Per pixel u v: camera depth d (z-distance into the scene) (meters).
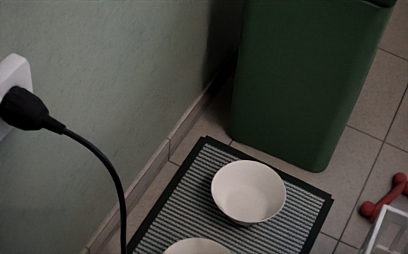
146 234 1.337
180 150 1.489
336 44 1.206
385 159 1.526
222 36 1.484
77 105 0.958
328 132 1.370
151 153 1.366
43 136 0.899
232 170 1.398
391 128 1.591
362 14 1.136
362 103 1.636
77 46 0.884
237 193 1.409
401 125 1.601
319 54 1.240
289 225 1.381
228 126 1.547
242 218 1.369
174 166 1.458
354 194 1.453
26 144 0.863
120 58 1.030
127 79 1.090
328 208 1.418
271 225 1.377
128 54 1.052
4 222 0.889
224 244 1.337
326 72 1.262
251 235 1.358
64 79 0.889
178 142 1.481
